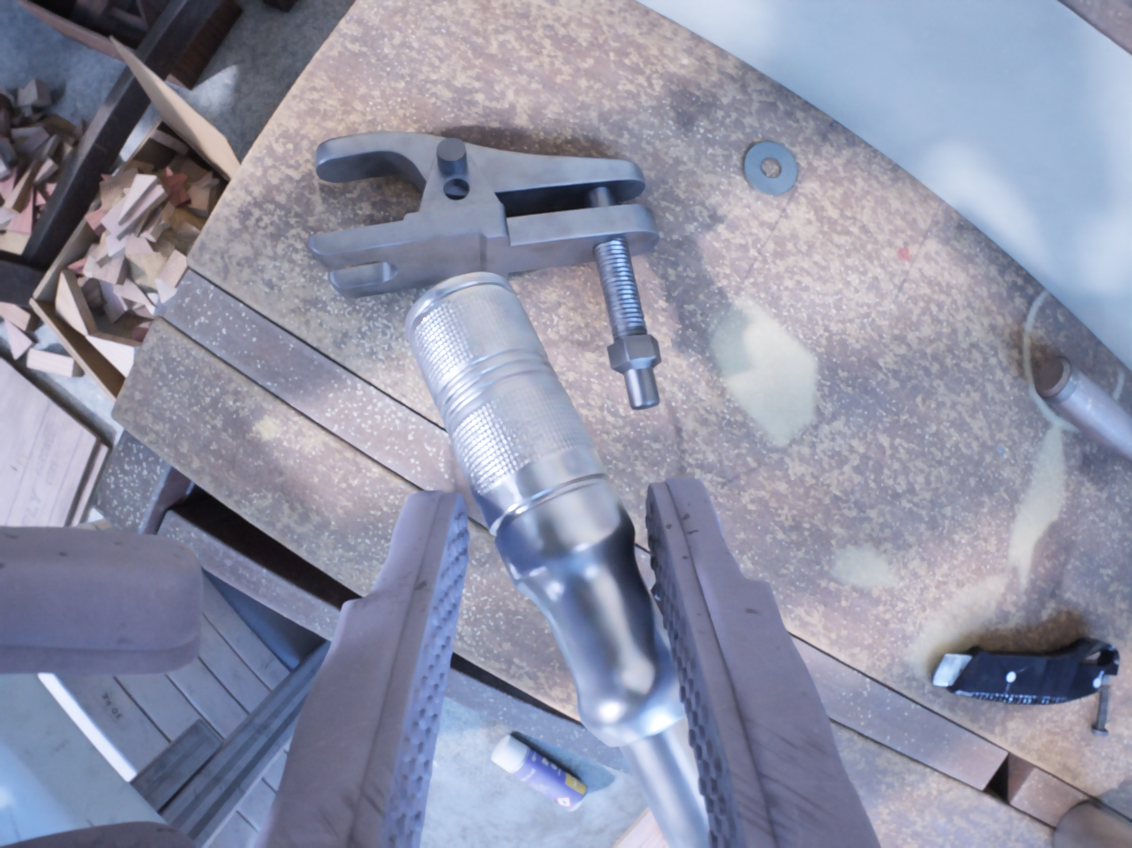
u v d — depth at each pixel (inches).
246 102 45.12
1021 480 13.07
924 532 13.08
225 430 12.90
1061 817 13.40
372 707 2.84
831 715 13.21
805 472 13.02
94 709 22.45
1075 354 13.00
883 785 13.27
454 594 4.22
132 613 2.01
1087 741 13.32
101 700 23.13
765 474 13.01
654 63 12.74
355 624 3.42
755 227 12.87
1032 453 13.06
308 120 12.72
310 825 2.21
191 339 12.91
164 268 32.59
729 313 12.91
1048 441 13.05
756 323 12.91
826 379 12.97
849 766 13.24
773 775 2.38
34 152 42.16
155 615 2.07
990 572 13.13
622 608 4.25
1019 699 12.53
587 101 12.76
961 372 12.99
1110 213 9.25
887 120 11.57
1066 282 12.05
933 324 12.95
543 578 4.35
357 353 12.88
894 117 11.33
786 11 10.33
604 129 12.78
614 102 12.77
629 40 12.72
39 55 44.70
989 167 10.68
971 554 13.11
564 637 4.34
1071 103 7.86
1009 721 13.26
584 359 12.92
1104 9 6.54
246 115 45.15
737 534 13.05
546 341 12.90
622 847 44.47
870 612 13.13
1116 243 9.77
